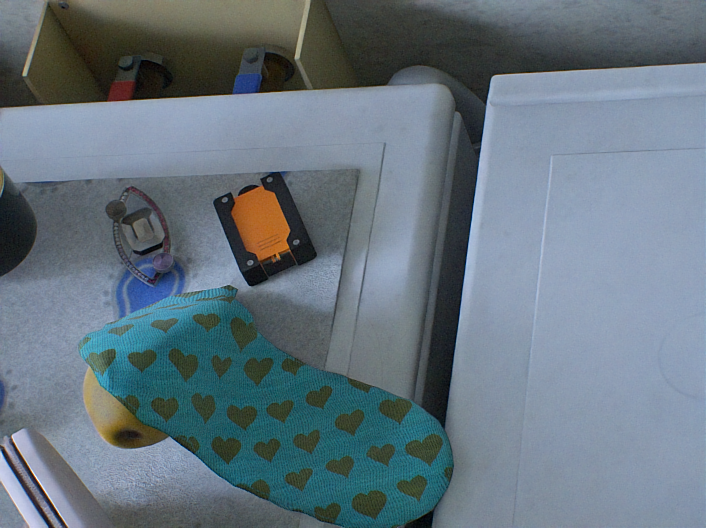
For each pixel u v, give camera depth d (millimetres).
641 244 1053
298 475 1011
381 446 1013
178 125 1189
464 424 1021
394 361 1049
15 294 1142
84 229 1155
